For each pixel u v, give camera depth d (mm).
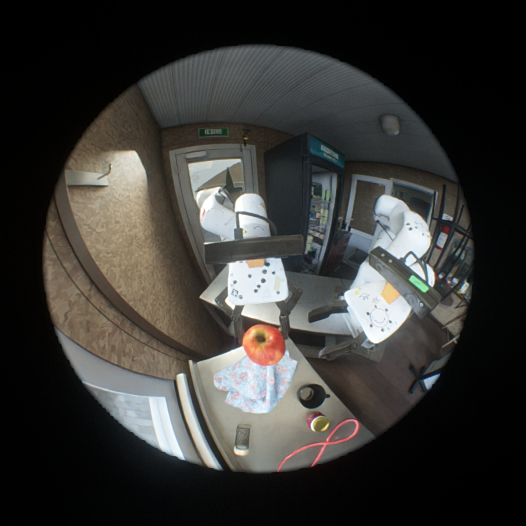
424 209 799
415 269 92
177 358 273
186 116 373
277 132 847
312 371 279
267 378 244
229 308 172
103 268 121
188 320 557
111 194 141
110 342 74
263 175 1101
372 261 126
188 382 230
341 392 461
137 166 254
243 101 354
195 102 259
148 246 378
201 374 281
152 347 193
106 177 99
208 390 229
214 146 725
